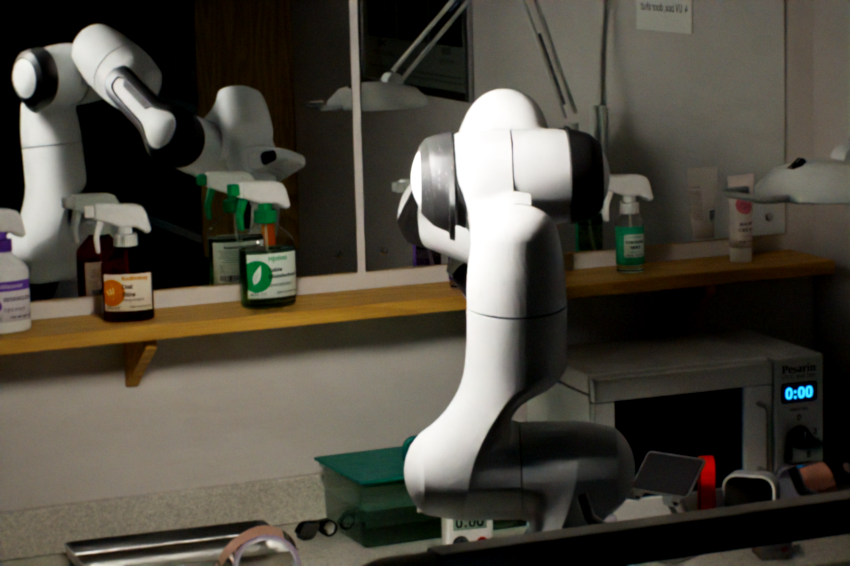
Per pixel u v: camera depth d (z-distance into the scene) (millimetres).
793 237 4101
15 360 3627
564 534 1637
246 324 3606
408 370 3868
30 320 3540
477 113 2883
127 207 3566
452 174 2774
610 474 2788
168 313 3646
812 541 3630
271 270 3647
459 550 1605
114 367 3685
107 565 3594
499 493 2785
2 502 3648
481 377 2765
